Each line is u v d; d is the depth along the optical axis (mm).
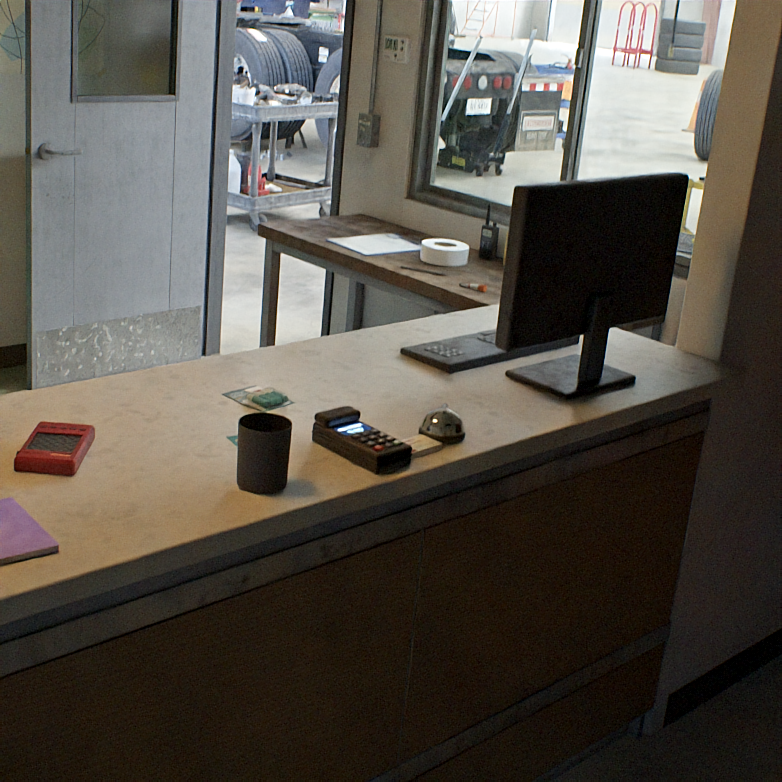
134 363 5267
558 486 2429
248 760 2019
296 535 1948
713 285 2748
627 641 2825
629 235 2469
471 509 2246
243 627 1918
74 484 1837
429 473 2026
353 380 2406
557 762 2761
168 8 5254
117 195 4961
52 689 1688
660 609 2893
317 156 11431
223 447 2025
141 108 4925
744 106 2623
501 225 4110
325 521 1986
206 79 5113
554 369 2547
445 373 2500
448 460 2061
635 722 3062
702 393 2594
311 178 10286
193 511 1787
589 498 2524
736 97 2634
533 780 2708
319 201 8540
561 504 2456
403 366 2518
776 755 3060
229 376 2361
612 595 2712
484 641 2407
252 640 1941
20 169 4995
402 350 2588
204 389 2280
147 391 2242
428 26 4230
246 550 1880
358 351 2586
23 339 5234
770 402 3012
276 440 1840
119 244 5036
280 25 12690
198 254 5350
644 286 2563
